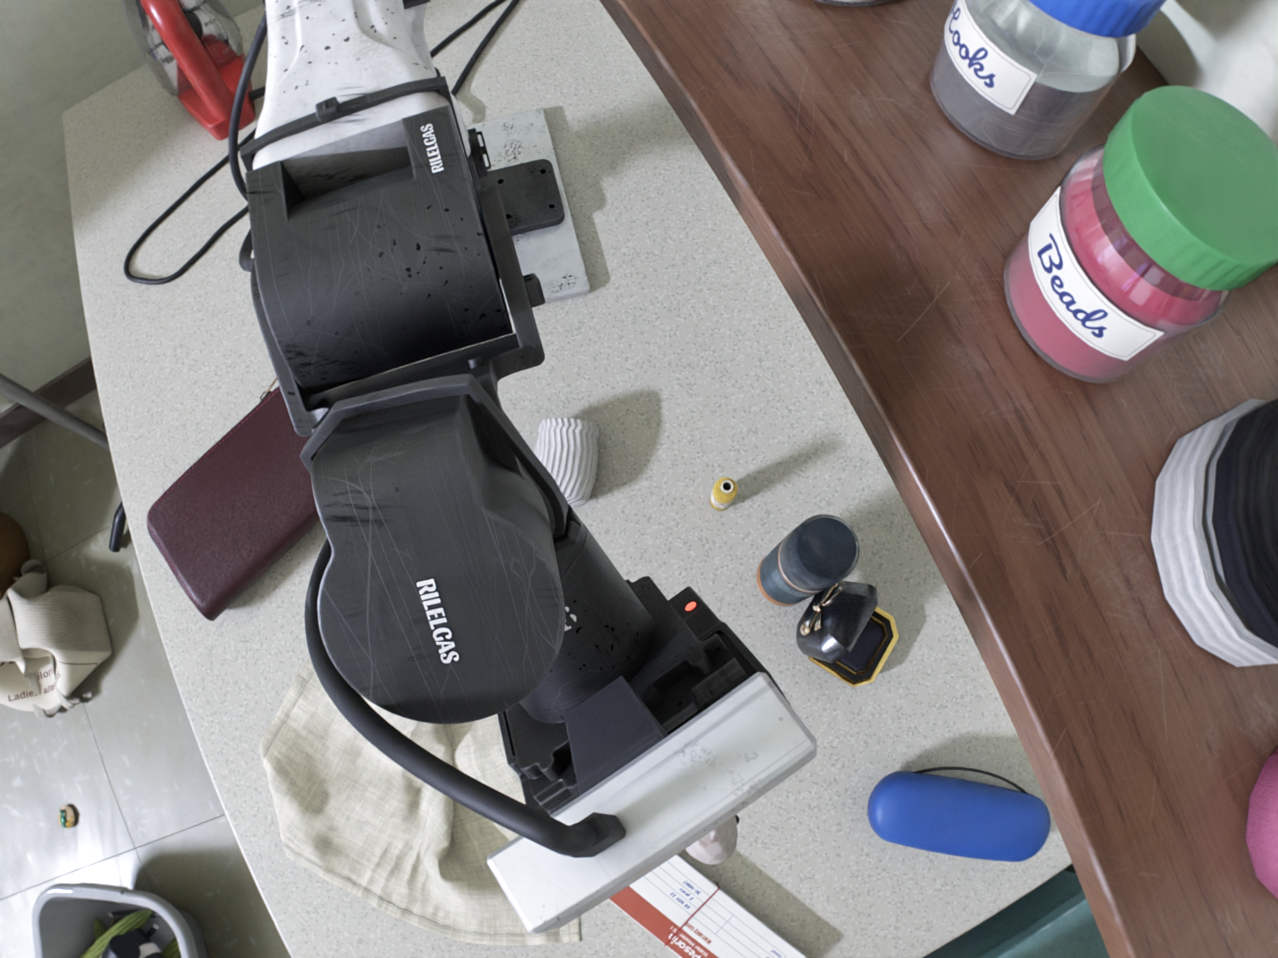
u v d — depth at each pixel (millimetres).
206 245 732
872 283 242
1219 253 157
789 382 699
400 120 225
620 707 236
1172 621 217
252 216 218
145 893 1121
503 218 230
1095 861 201
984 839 570
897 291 242
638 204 741
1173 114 166
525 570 182
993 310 240
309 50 231
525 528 183
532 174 725
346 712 187
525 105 770
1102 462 229
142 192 758
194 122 778
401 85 226
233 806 616
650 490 677
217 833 1303
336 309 219
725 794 197
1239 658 204
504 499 191
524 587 183
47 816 1299
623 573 662
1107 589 219
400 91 225
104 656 1353
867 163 253
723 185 267
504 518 178
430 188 220
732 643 290
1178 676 213
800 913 596
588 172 750
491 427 216
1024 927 585
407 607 181
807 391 697
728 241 731
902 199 249
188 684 640
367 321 223
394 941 591
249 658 646
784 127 256
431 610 181
